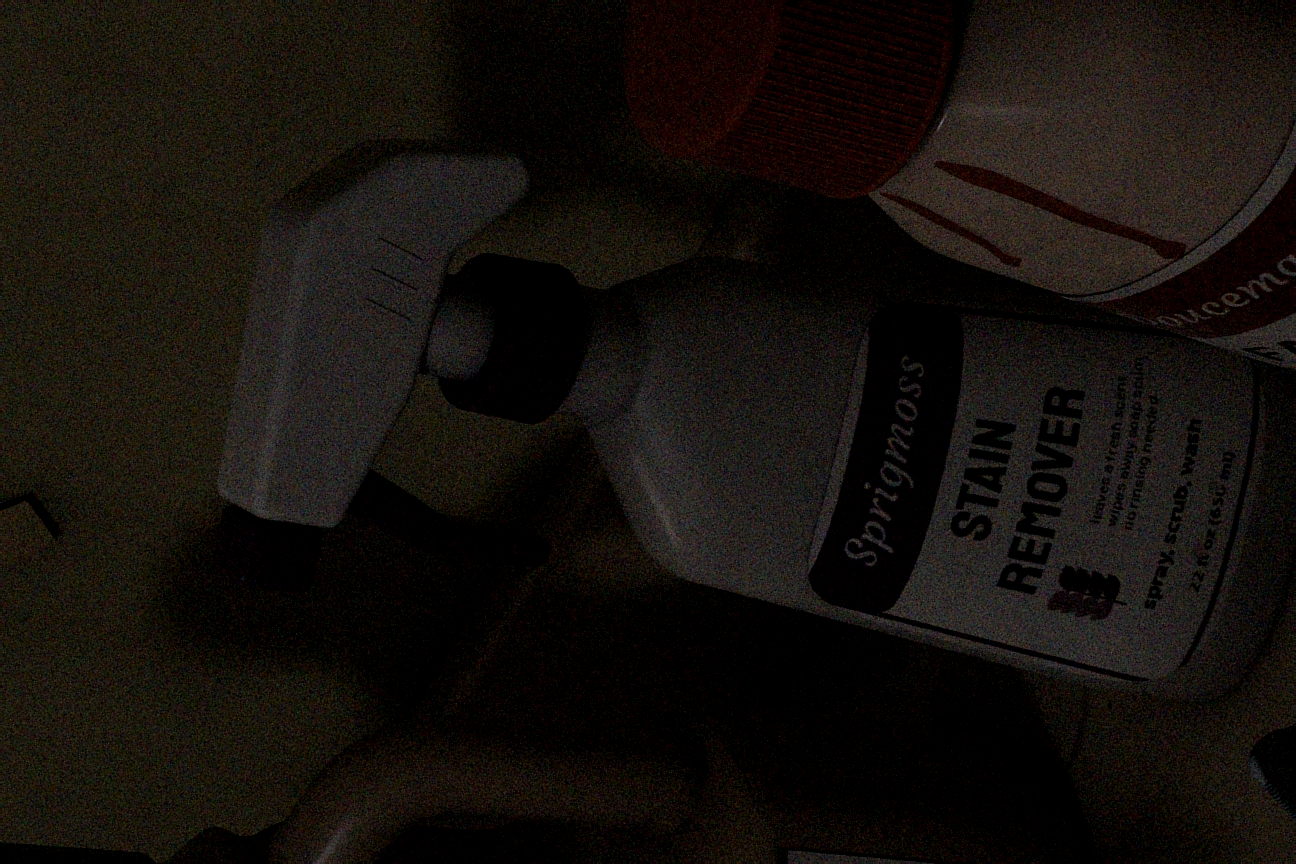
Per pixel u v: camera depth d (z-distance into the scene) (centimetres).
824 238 70.9
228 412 71.9
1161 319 51.6
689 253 72.6
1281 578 66.4
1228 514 65.2
